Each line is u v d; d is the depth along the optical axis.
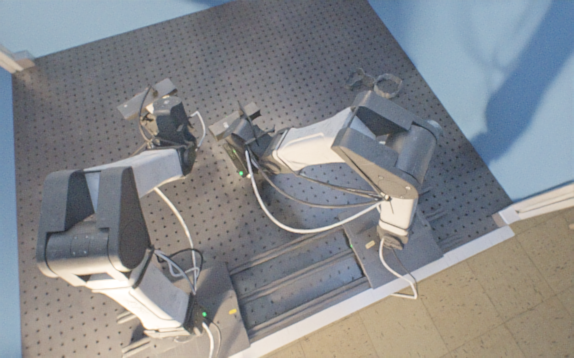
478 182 0.762
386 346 1.244
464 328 1.268
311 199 0.747
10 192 0.744
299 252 0.696
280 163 0.503
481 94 0.712
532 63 0.569
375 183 0.358
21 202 0.749
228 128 0.576
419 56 0.875
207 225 0.723
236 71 0.909
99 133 0.826
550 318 1.281
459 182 0.762
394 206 0.451
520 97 0.619
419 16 0.814
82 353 0.619
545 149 0.609
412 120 0.341
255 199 0.748
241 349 0.597
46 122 0.841
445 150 0.798
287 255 0.694
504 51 0.615
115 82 0.897
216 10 1.013
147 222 0.726
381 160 0.318
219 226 0.721
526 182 0.682
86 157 0.797
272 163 0.514
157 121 0.533
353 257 0.691
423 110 0.849
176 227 0.721
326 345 1.246
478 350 1.236
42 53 0.932
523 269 1.360
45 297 0.661
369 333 1.263
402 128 0.338
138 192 0.381
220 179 0.770
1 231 0.680
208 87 0.886
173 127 0.544
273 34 0.968
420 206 0.738
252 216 0.731
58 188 0.314
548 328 1.266
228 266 0.685
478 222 0.721
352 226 0.693
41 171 0.782
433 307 1.301
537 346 1.240
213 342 0.602
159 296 0.423
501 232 0.715
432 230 0.714
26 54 0.895
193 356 0.593
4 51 0.870
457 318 1.283
